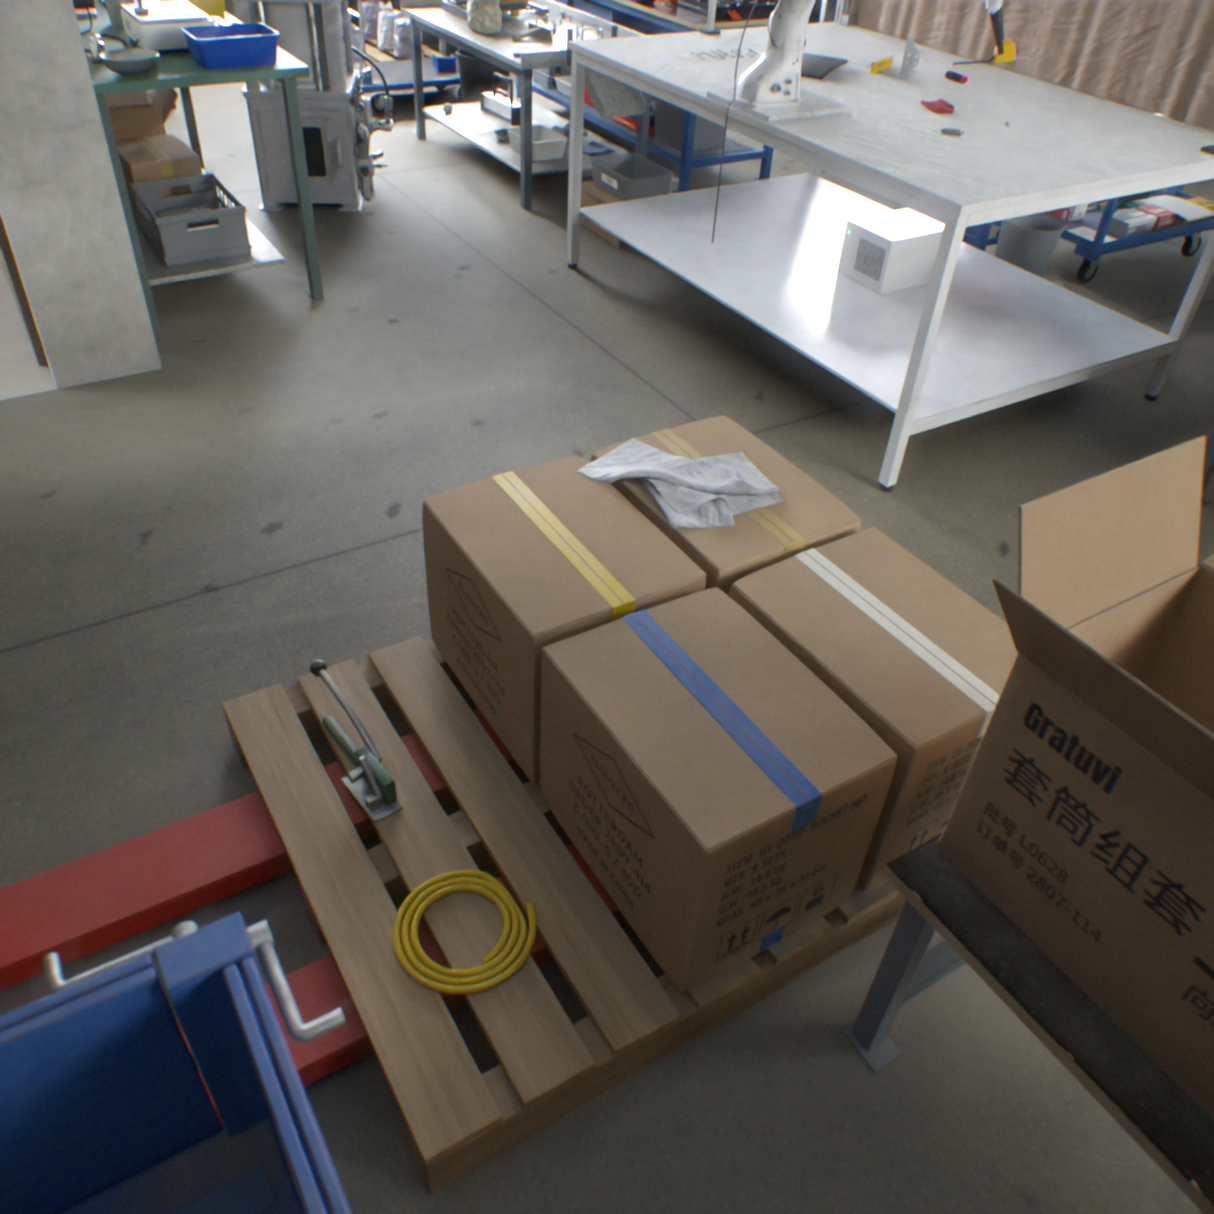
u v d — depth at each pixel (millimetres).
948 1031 1693
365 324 3671
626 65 3397
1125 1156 1548
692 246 3780
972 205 2440
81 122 2837
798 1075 1624
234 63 3248
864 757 1497
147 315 3228
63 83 2763
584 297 3942
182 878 1755
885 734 1567
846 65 3552
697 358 3579
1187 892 1086
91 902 1711
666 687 1594
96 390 3217
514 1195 1469
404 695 2072
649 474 2019
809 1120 1570
